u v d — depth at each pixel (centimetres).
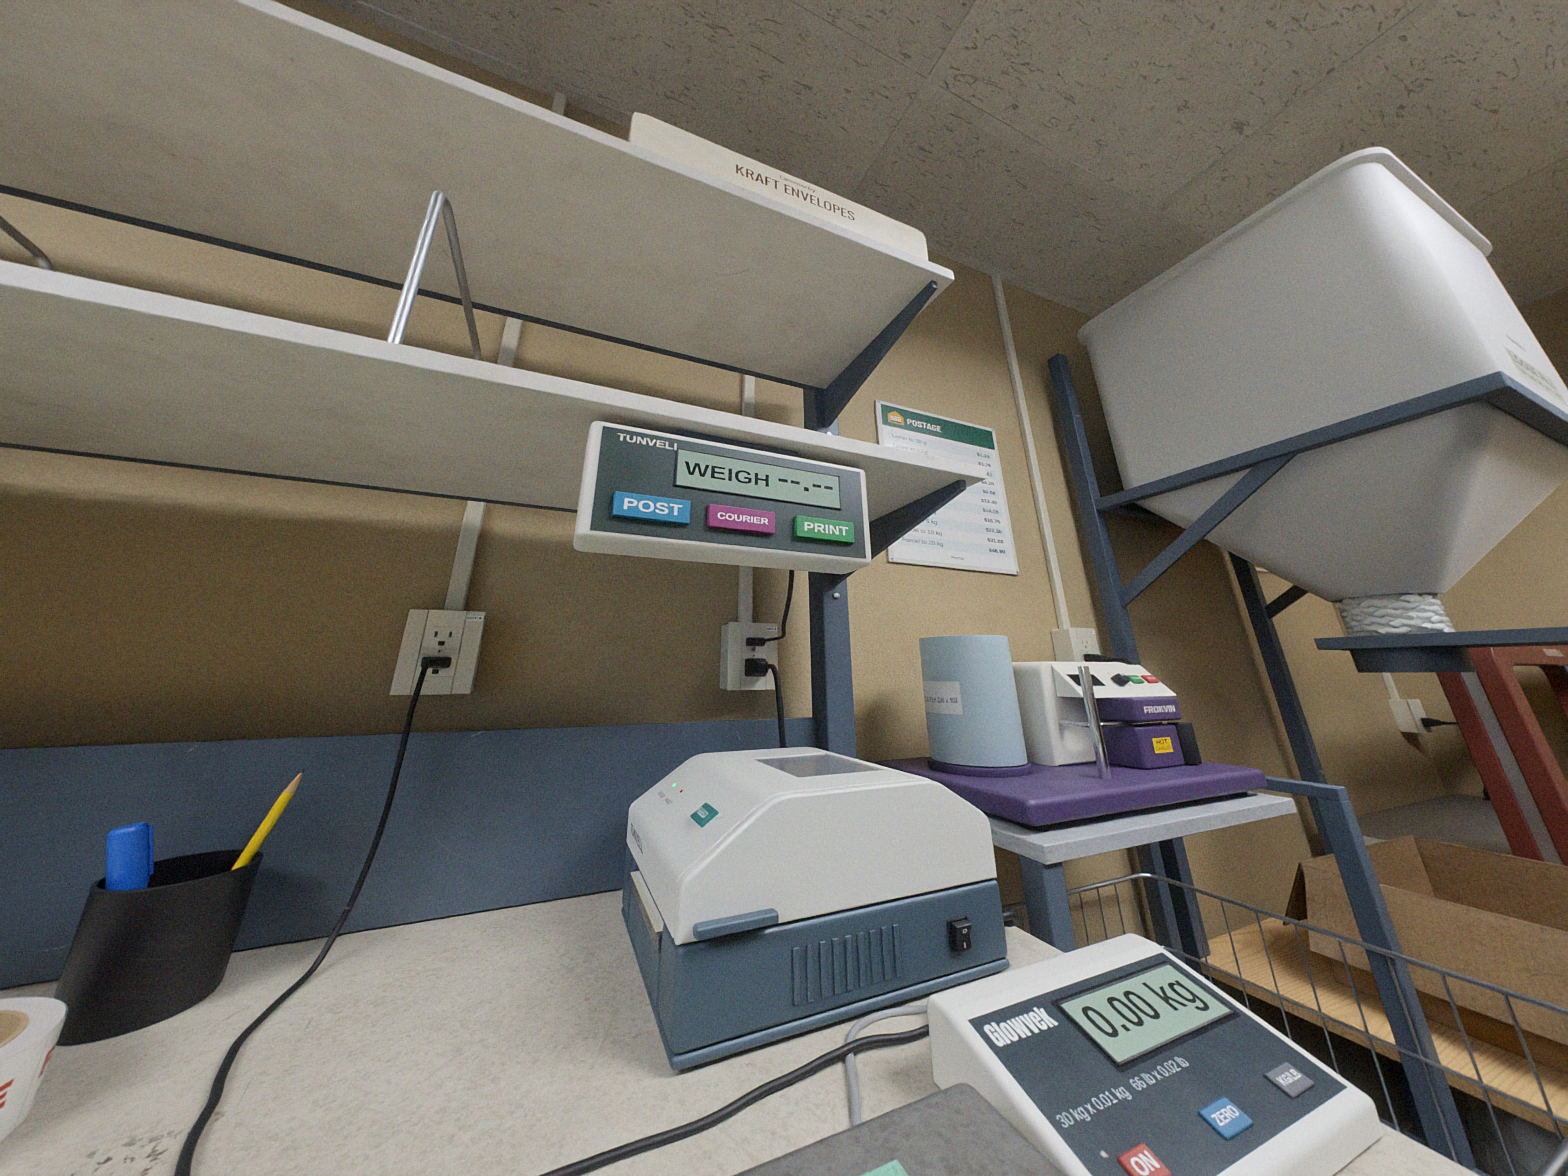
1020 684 68.9
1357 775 121.9
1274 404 81.2
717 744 56.5
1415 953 64.0
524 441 39.3
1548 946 56.8
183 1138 22.7
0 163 42.4
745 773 39.8
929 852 35.2
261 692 48.7
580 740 51.2
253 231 48.9
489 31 77.8
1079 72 83.1
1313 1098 22.7
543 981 34.3
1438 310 67.3
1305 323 79.0
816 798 33.2
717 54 80.5
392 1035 29.2
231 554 50.9
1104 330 110.0
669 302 58.3
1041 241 115.5
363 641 53.1
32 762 36.8
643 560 67.7
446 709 54.1
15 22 33.2
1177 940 78.7
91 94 37.4
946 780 55.5
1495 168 99.0
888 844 34.2
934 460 45.0
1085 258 120.2
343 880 41.3
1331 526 80.4
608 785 51.0
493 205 46.3
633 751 52.9
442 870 44.0
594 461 32.9
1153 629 107.5
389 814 43.7
